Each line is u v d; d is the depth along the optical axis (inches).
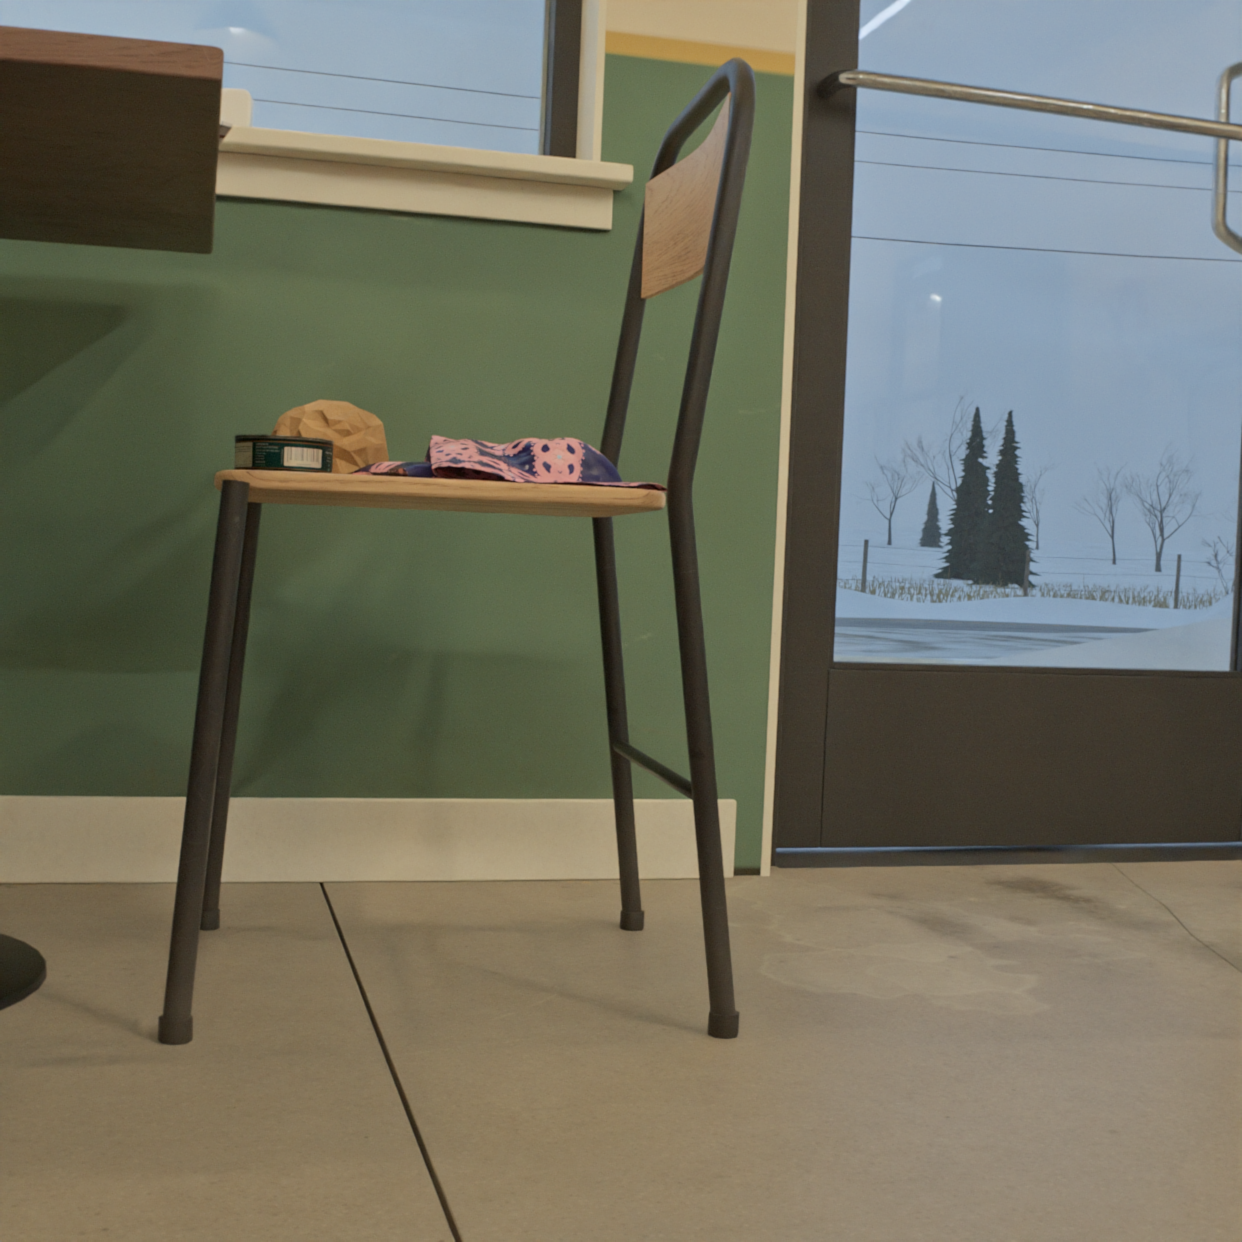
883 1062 50.20
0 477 70.37
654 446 78.00
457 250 75.09
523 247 75.88
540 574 76.86
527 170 73.79
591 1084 47.00
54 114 46.75
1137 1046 52.74
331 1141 41.41
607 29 76.40
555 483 53.74
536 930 66.63
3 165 53.32
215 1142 40.90
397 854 75.27
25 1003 52.43
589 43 77.84
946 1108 45.95
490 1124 43.25
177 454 72.29
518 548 76.53
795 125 79.02
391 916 68.06
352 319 74.00
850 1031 53.54
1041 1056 51.34
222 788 63.56
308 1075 46.65
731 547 79.26
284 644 73.93
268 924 65.53
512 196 75.15
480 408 75.73
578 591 77.38
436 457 53.90
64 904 67.29
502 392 75.96
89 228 63.75
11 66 42.03
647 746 78.64
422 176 74.03
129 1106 43.21
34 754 71.31
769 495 79.63
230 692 63.21
